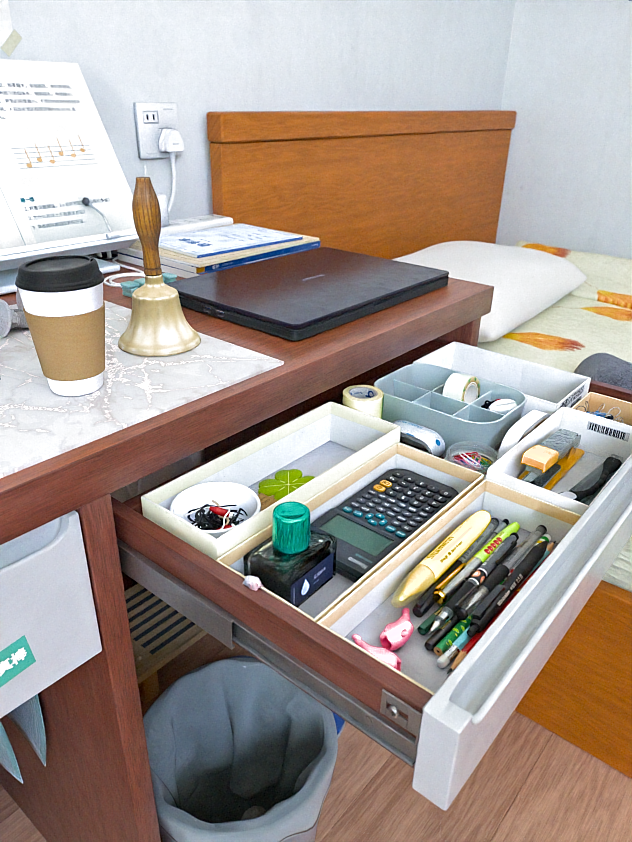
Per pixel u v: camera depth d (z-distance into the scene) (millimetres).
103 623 535
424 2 1571
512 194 2087
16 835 962
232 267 932
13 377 581
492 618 475
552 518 572
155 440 512
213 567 475
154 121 1100
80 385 541
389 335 736
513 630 430
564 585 488
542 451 639
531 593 443
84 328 517
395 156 1580
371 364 726
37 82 879
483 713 373
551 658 1086
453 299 850
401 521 578
